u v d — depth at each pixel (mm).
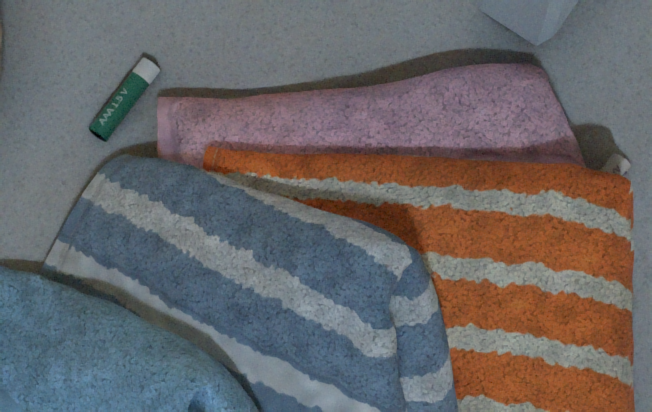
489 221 706
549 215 704
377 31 795
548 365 701
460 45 793
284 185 730
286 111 757
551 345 701
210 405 662
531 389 704
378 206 715
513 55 791
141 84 780
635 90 787
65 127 786
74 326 714
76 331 711
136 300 727
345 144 743
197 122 760
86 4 800
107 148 783
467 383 705
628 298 702
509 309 704
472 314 704
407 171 720
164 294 714
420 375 682
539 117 748
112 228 743
